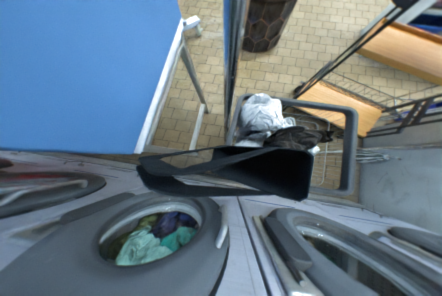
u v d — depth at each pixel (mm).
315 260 234
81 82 169
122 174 724
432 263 326
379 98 1167
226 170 352
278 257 250
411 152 780
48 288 130
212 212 361
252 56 1277
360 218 606
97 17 172
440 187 646
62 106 155
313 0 1425
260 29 1052
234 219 400
